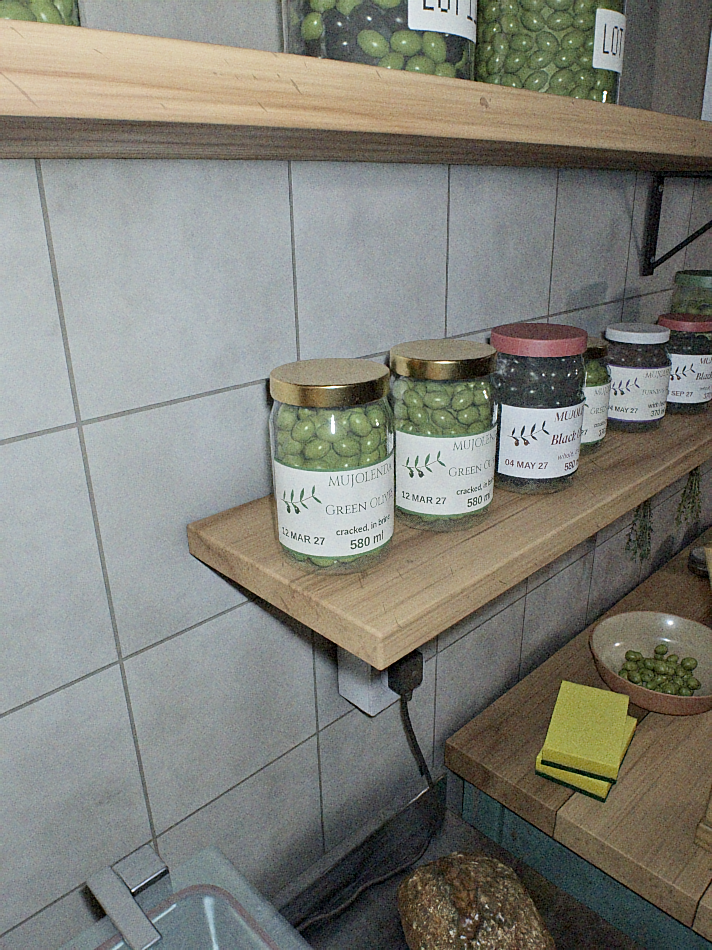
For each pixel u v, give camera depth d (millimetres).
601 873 851
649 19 869
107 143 337
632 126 473
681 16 923
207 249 525
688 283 867
